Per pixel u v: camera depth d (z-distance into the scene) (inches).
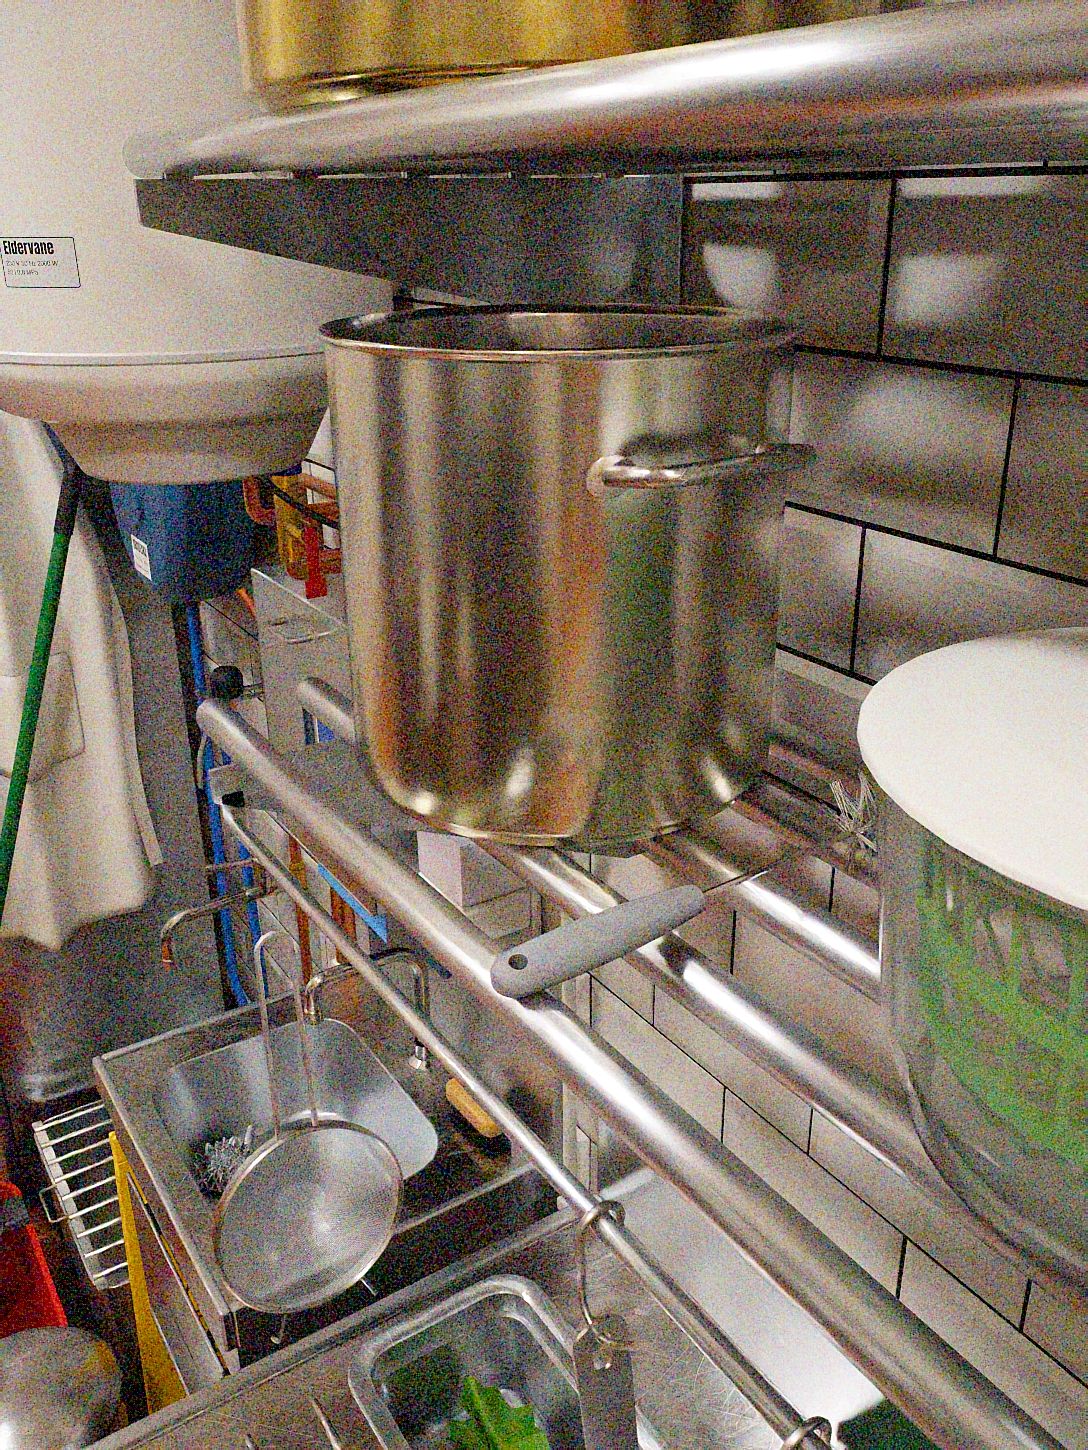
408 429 23.63
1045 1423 32.92
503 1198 52.30
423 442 23.53
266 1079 62.23
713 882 25.72
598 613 24.11
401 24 19.61
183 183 27.56
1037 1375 32.79
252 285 39.25
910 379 29.15
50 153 36.71
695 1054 43.29
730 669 26.02
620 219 33.92
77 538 72.80
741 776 27.51
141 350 38.84
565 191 32.74
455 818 26.41
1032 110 9.95
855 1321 15.35
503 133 15.92
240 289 39.12
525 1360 41.39
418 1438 40.51
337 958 70.09
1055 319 25.64
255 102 24.00
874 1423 38.13
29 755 72.41
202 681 76.05
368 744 27.92
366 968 26.84
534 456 22.92
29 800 76.46
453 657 24.95
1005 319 26.62
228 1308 46.25
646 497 23.44
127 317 38.45
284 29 21.02
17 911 80.34
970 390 27.80
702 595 24.79
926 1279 35.68
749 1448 40.30
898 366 29.46
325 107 20.17
